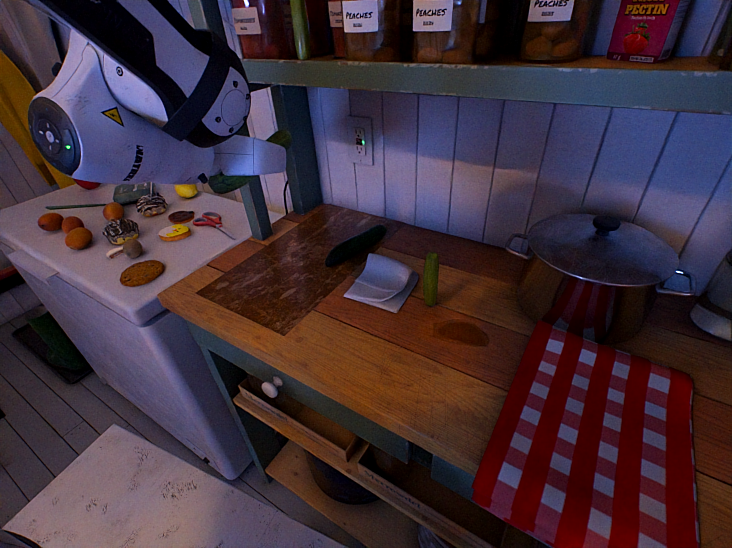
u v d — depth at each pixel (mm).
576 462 463
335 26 691
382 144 899
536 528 414
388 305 722
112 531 449
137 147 394
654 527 400
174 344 931
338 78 580
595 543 394
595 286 555
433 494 800
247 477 1347
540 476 446
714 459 464
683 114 580
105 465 515
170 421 1309
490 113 730
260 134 1104
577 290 573
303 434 926
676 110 389
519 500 430
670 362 584
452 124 782
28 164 2003
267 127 1073
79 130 344
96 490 489
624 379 551
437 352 626
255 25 651
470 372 590
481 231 880
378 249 892
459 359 612
